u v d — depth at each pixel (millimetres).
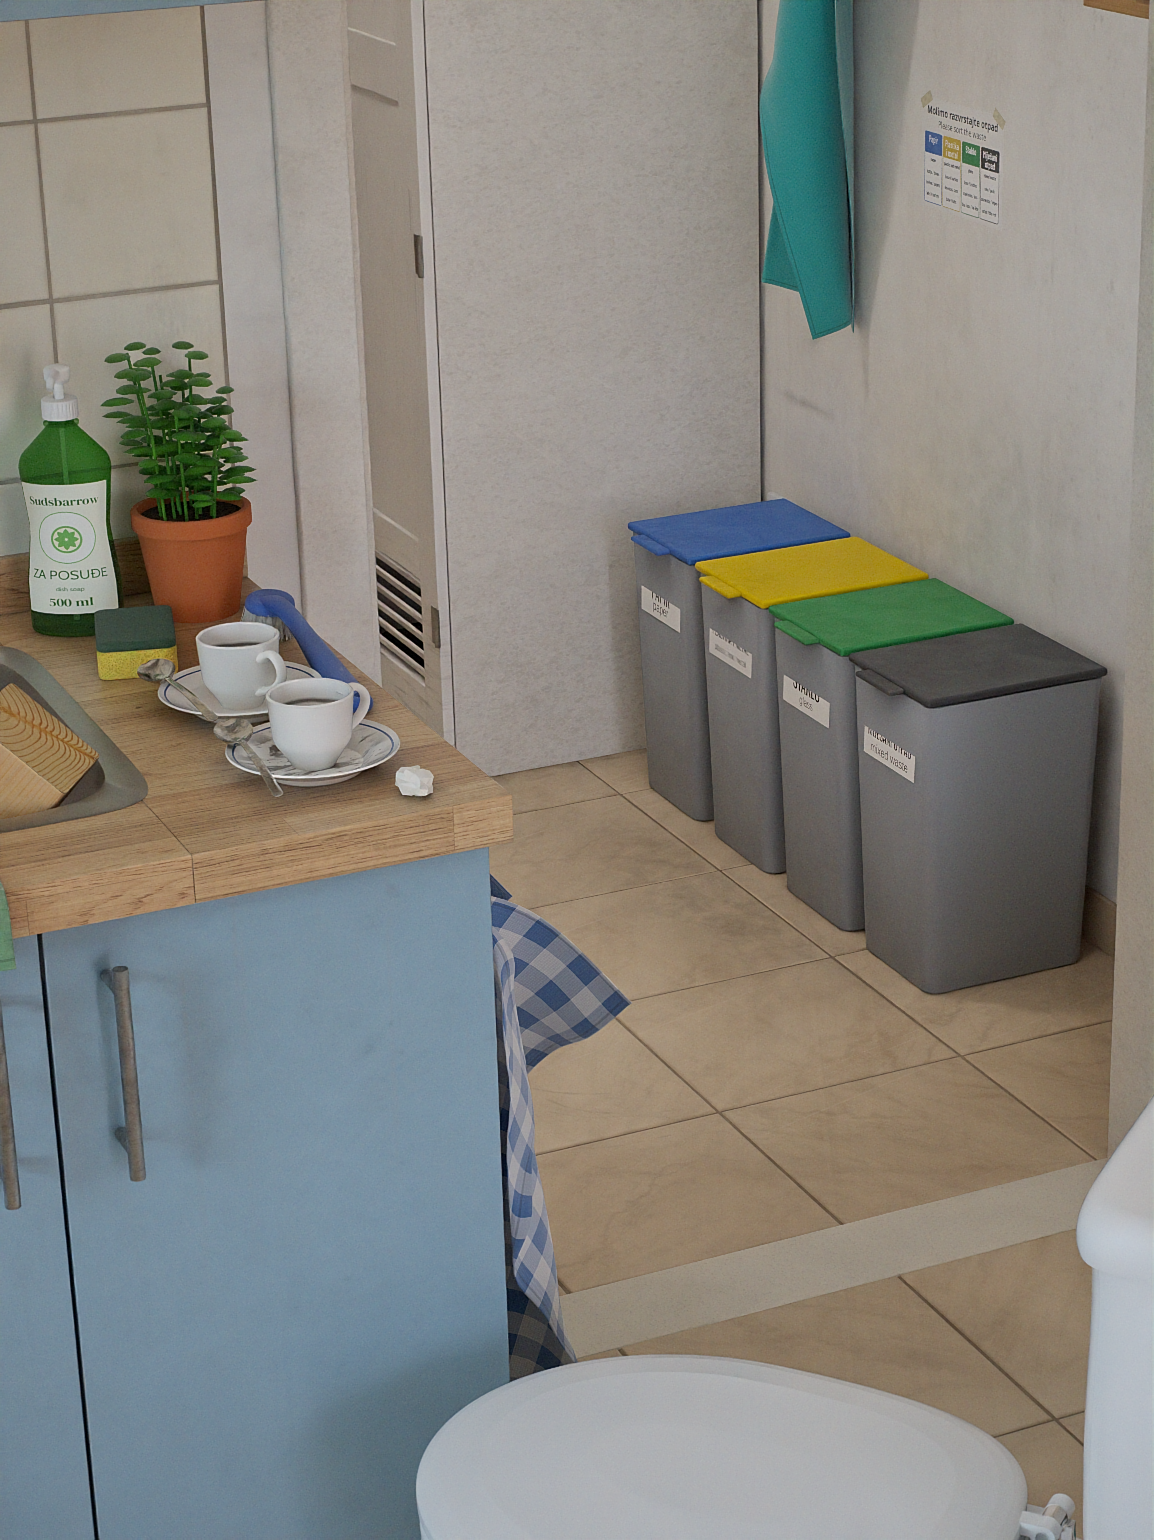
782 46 4421
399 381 4783
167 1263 2419
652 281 4750
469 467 4723
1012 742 4039
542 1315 2749
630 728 4981
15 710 2408
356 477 2899
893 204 4432
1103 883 4229
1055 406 4136
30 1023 2308
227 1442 2493
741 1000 4135
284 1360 2490
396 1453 2563
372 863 2336
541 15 4543
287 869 2309
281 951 2374
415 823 2340
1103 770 4181
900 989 4153
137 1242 2402
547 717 4913
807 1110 3842
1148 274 3320
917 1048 3991
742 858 4577
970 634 4194
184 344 2747
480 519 4758
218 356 2820
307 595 2916
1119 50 3865
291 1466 2525
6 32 2653
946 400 4390
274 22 2732
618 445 4814
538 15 4541
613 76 4619
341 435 2880
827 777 4270
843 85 4373
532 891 4485
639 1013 4106
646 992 4165
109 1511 2468
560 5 4550
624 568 4886
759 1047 4005
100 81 2699
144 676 2575
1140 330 3351
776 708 4417
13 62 2663
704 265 4777
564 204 4651
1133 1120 3638
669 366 4807
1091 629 4148
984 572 4376
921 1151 3738
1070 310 4064
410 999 2433
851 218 4455
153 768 2437
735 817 4572
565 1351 2685
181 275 2782
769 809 4477
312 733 2383
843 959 4245
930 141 4309
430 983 2436
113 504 2824
